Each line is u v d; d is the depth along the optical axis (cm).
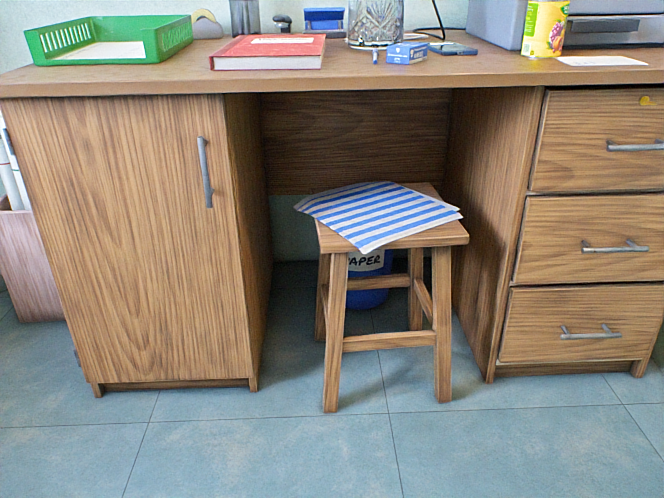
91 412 124.3
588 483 105.5
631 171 103.0
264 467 109.9
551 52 102.5
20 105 92.5
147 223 104.3
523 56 105.3
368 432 117.8
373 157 163.2
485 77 90.4
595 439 115.2
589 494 103.3
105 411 124.5
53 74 94.5
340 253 106.1
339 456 112.1
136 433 118.5
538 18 100.5
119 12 146.4
